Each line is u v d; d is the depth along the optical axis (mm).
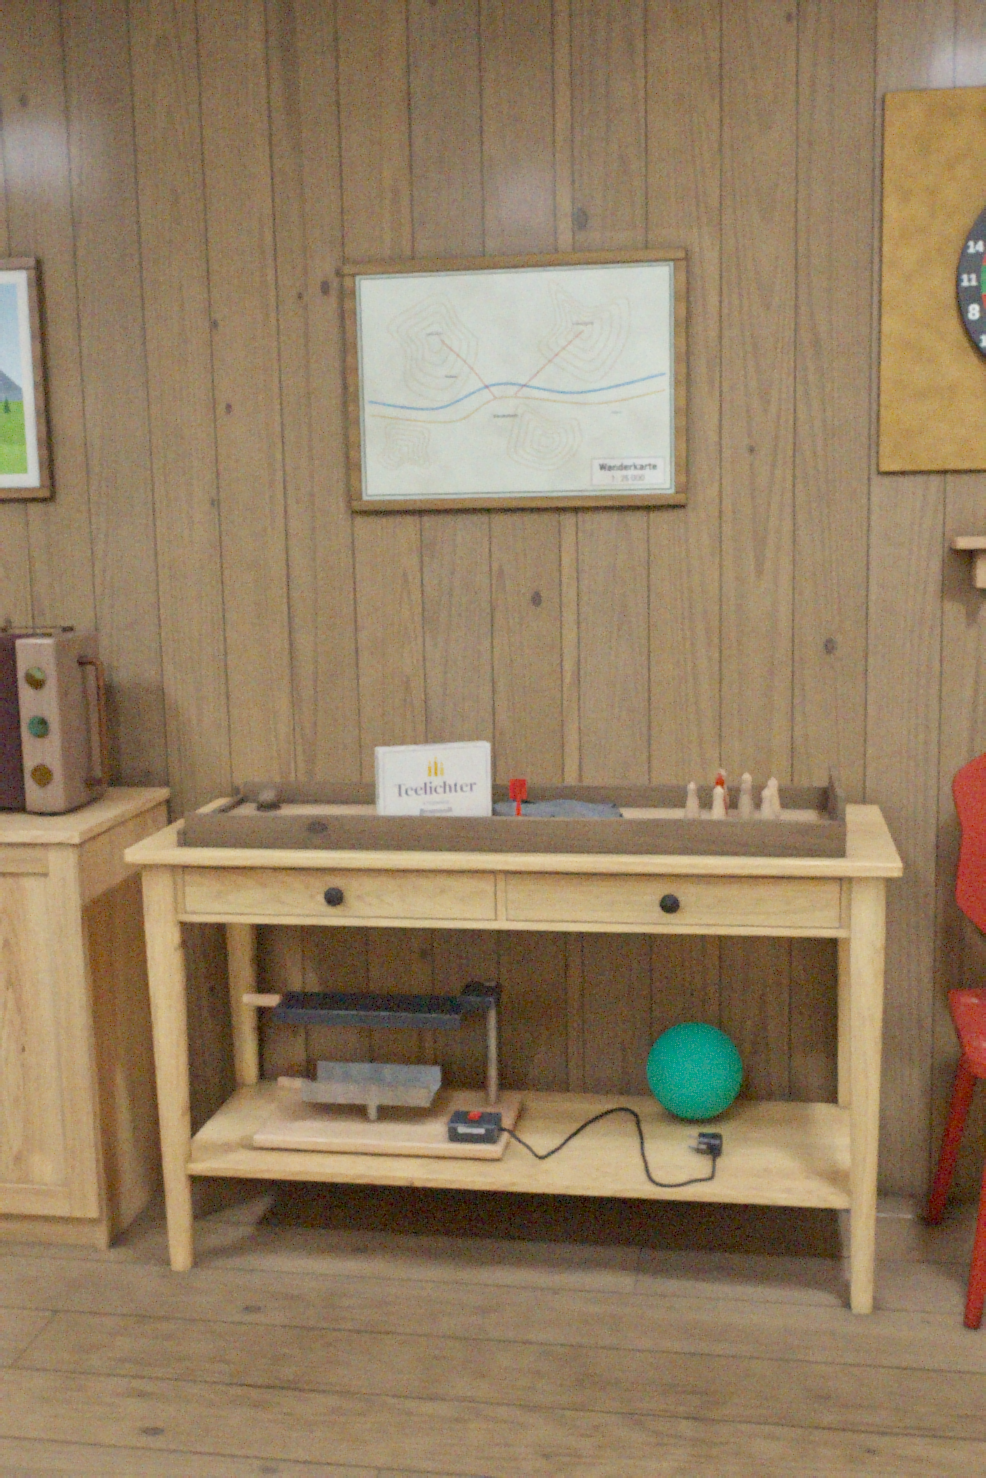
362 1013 2812
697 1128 2890
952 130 2729
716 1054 2864
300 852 2625
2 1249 2898
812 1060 3032
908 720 2905
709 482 2900
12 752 2876
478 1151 2756
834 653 2909
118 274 3024
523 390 2922
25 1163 2873
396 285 2931
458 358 2933
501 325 2911
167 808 3173
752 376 2859
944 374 2791
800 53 2764
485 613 3006
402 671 3050
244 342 3004
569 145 2851
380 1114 2898
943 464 2814
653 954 3052
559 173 2861
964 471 2823
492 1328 2583
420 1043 3159
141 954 3046
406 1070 2927
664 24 2793
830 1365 2451
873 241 2790
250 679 3103
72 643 2893
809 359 2838
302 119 2923
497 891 2606
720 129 2804
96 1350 2540
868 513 2862
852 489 2860
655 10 2792
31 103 3002
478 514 2979
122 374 3053
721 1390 2388
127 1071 2980
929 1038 2988
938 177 2744
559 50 2829
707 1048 2866
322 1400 2384
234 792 3144
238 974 3123
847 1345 2508
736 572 2917
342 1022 2821
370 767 3090
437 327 2931
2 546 3147
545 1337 2551
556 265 2872
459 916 2622
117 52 2961
